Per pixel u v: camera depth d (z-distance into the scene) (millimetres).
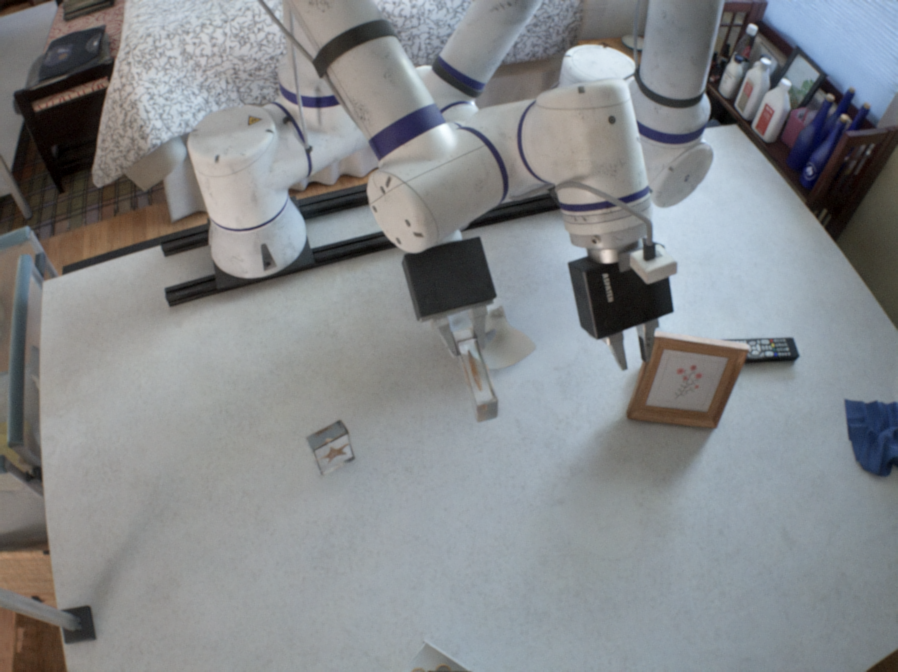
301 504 993
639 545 970
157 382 1105
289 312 1203
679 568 946
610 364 1163
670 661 858
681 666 852
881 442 1038
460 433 1076
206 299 1214
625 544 971
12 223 2324
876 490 1015
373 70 631
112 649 825
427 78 939
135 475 1000
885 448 1038
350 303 1220
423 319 818
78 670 796
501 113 707
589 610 909
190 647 844
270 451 1043
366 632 882
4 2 3500
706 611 903
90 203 2387
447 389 1123
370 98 640
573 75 1156
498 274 1272
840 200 1556
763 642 866
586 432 1084
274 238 1166
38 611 713
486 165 670
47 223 2322
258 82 1956
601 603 916
